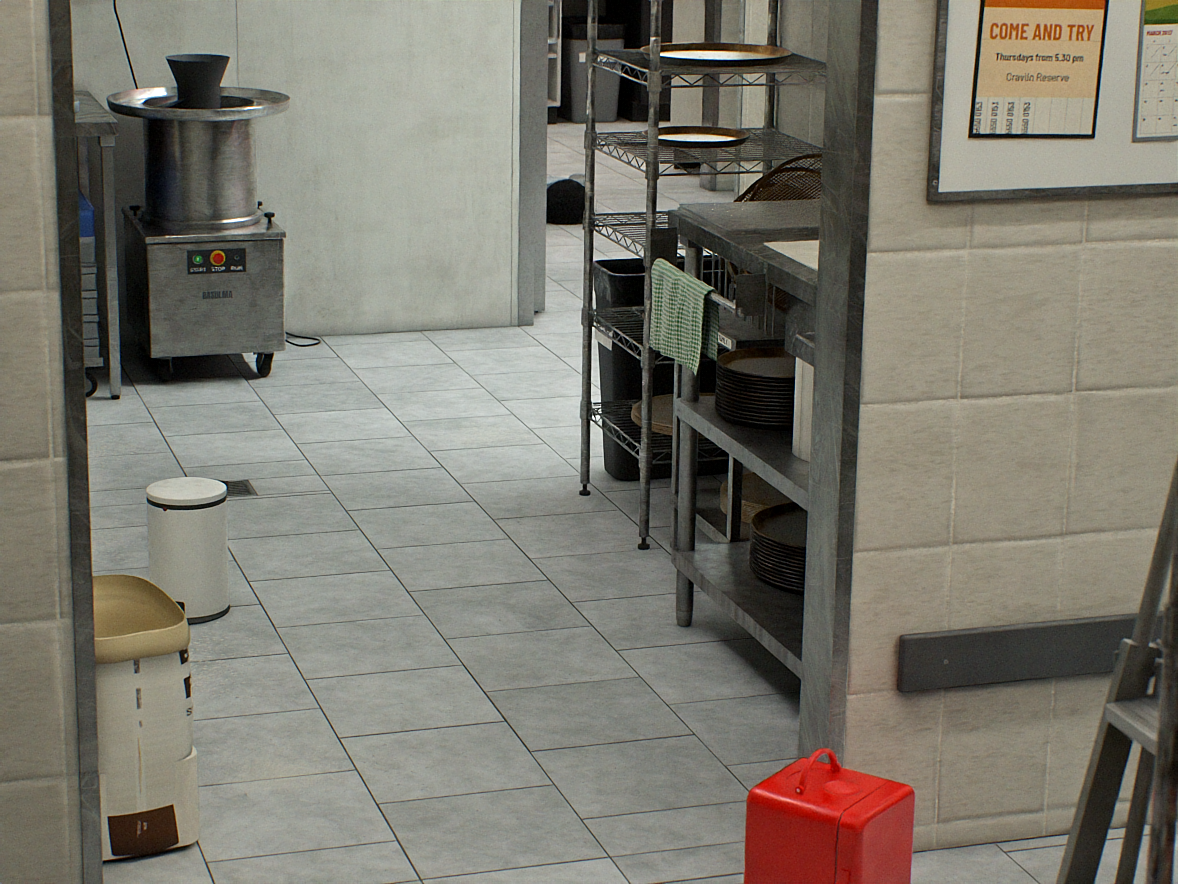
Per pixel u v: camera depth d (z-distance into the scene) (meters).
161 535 5.371
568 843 4.338
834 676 4.188
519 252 8.207
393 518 6.166
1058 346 4.162
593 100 6.125
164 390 7.363
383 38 7.893
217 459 6.654
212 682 5.060
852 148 3.962
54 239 3.618
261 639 5.310
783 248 4.821
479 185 8.110
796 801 3.943
